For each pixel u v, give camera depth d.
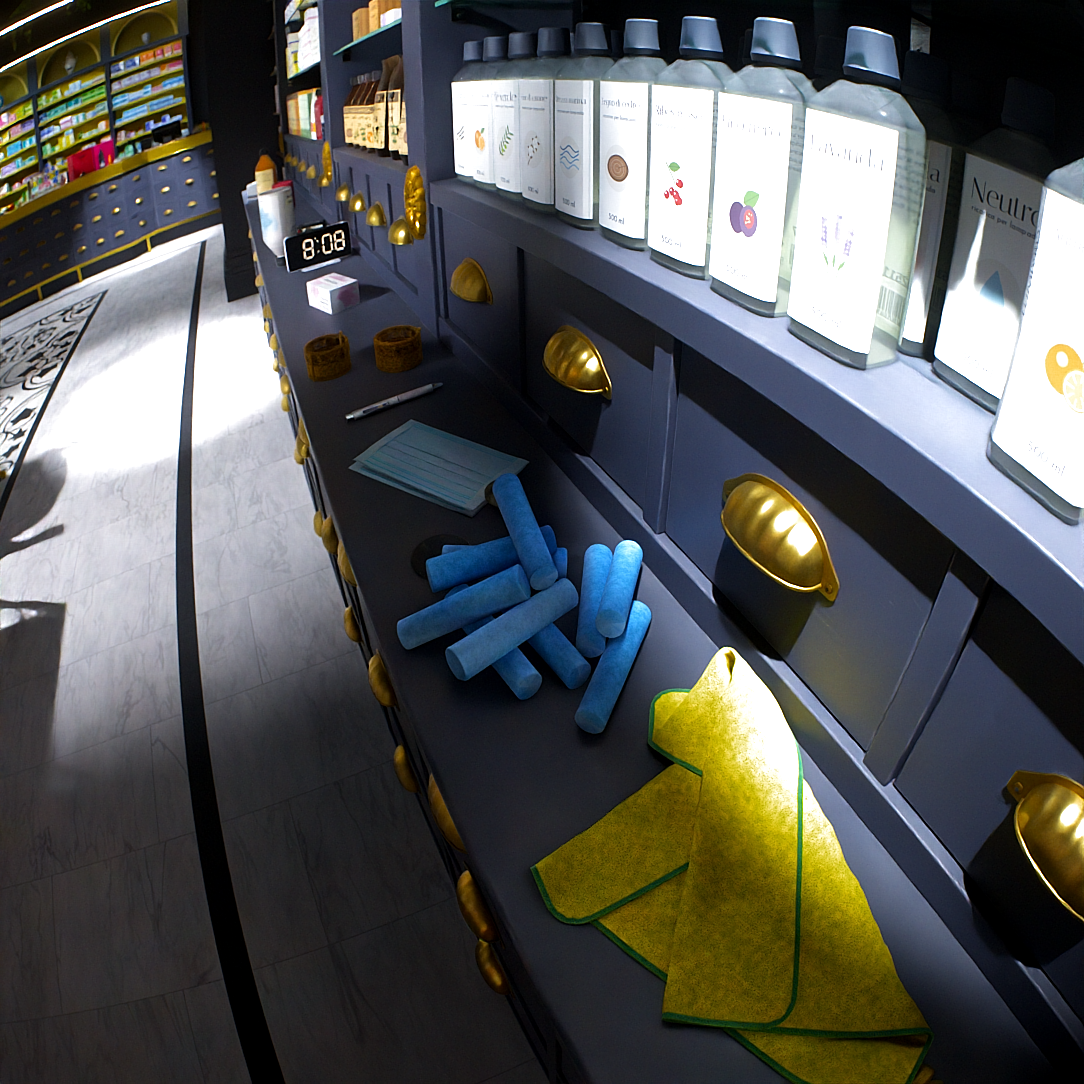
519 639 0.471
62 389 3.019
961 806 0.312
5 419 2.829
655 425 0.513
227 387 2.748
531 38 0.580
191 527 1.958
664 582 0.560
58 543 1.914
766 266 0.381
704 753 0.421
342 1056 0.871
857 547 0.356
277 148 3.400
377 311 1.086
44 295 5.159
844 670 0.391
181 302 3.939
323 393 0.851
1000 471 0.273
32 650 1.524
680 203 0.433
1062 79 0.298
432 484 0.670
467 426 0.768
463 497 0.651
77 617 1.637
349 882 1.129
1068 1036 0.216
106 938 0.954
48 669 1.475
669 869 0.371
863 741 0.387
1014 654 0.263
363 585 0.568
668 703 0.468
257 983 0.952
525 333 0.708
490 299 0.764
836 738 0.400
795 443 0.382
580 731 0.455
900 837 0.353
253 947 1.005
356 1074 0.849
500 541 0.532
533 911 0.357
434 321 0.961
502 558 0.527
